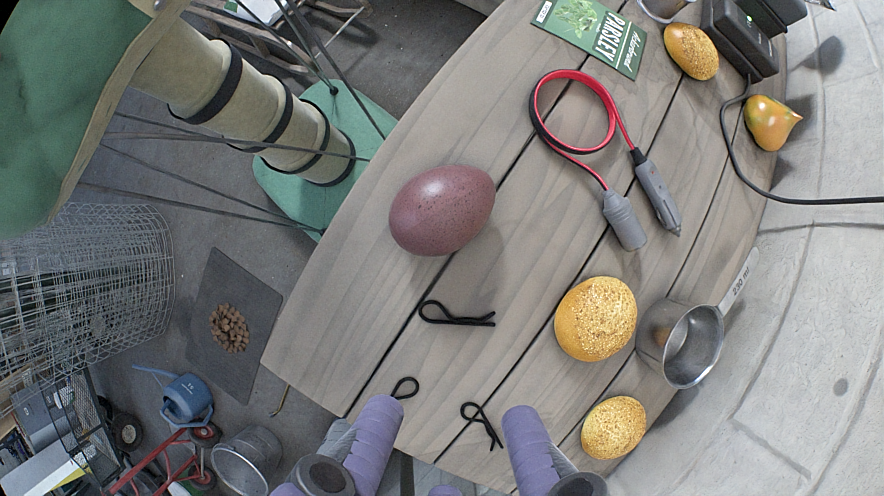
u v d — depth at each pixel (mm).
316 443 1088
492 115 238
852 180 129
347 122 817
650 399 270
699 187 252
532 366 258
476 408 259
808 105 204
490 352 255
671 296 260
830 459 70
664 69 240
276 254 1015
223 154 966
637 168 235
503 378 258
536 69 235
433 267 246
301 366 248
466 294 249
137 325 894
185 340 1020
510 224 246
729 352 237
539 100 238
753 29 178
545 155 243
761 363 191
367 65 971
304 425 1078
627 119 243
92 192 904
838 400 90
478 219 198
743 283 211
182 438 1054
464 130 238
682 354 256
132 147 914
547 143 237
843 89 131
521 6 228
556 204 247
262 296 1020
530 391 260
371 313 247
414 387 254
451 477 598
